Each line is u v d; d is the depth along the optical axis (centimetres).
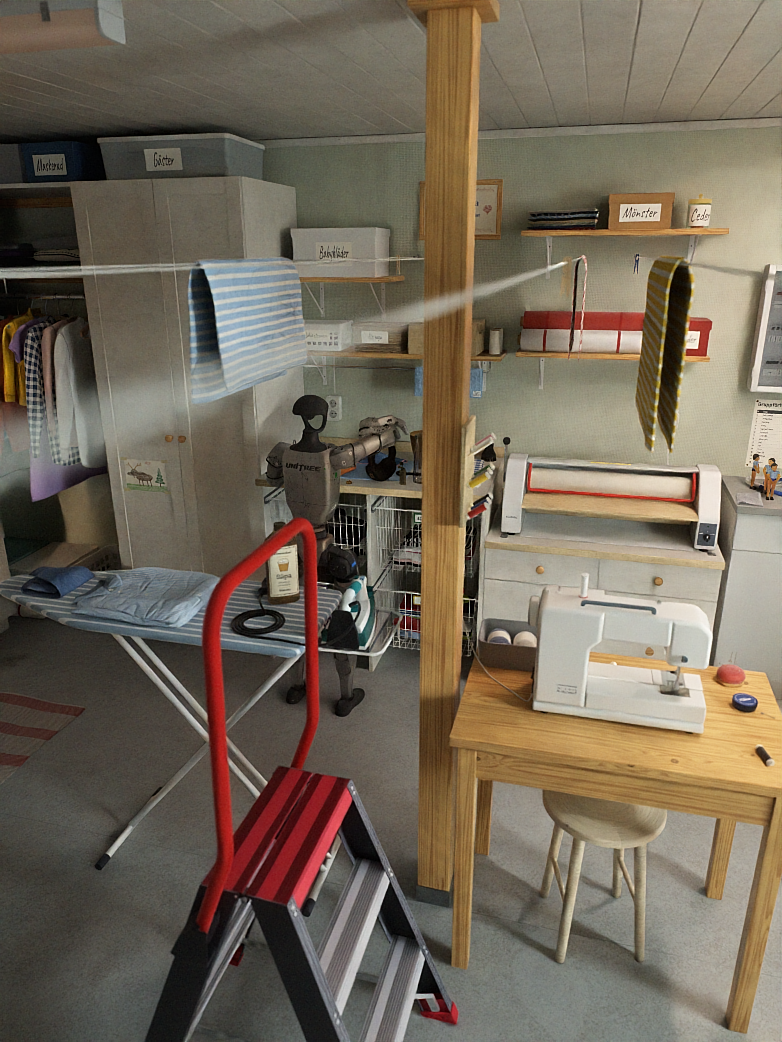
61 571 224.5
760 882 170.0
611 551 297.1
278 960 140.5
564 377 337.7
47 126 300.2
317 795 163.9
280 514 350.3
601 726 181.0
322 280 322.9
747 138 290.8
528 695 193.8
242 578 123.0
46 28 148.3
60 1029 186.8
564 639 177.9
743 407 322.7
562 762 171.9
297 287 193.8
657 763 167.8
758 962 177.1
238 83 225.5
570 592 184.0
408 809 260.0
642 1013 190.1
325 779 168.8
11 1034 185.6
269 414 333.4
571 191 312.6
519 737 177.0
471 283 168.5
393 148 324.8
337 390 367.3
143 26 168.4
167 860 238.6
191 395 11.7
